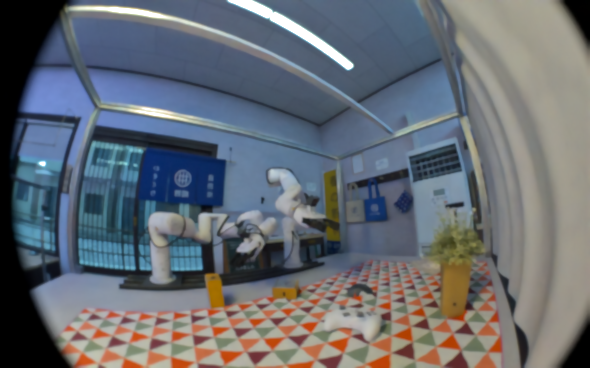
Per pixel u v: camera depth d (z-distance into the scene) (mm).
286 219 981
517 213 258
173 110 1670
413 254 1808
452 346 176
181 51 1301
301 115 3142
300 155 3021
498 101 231
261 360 223
